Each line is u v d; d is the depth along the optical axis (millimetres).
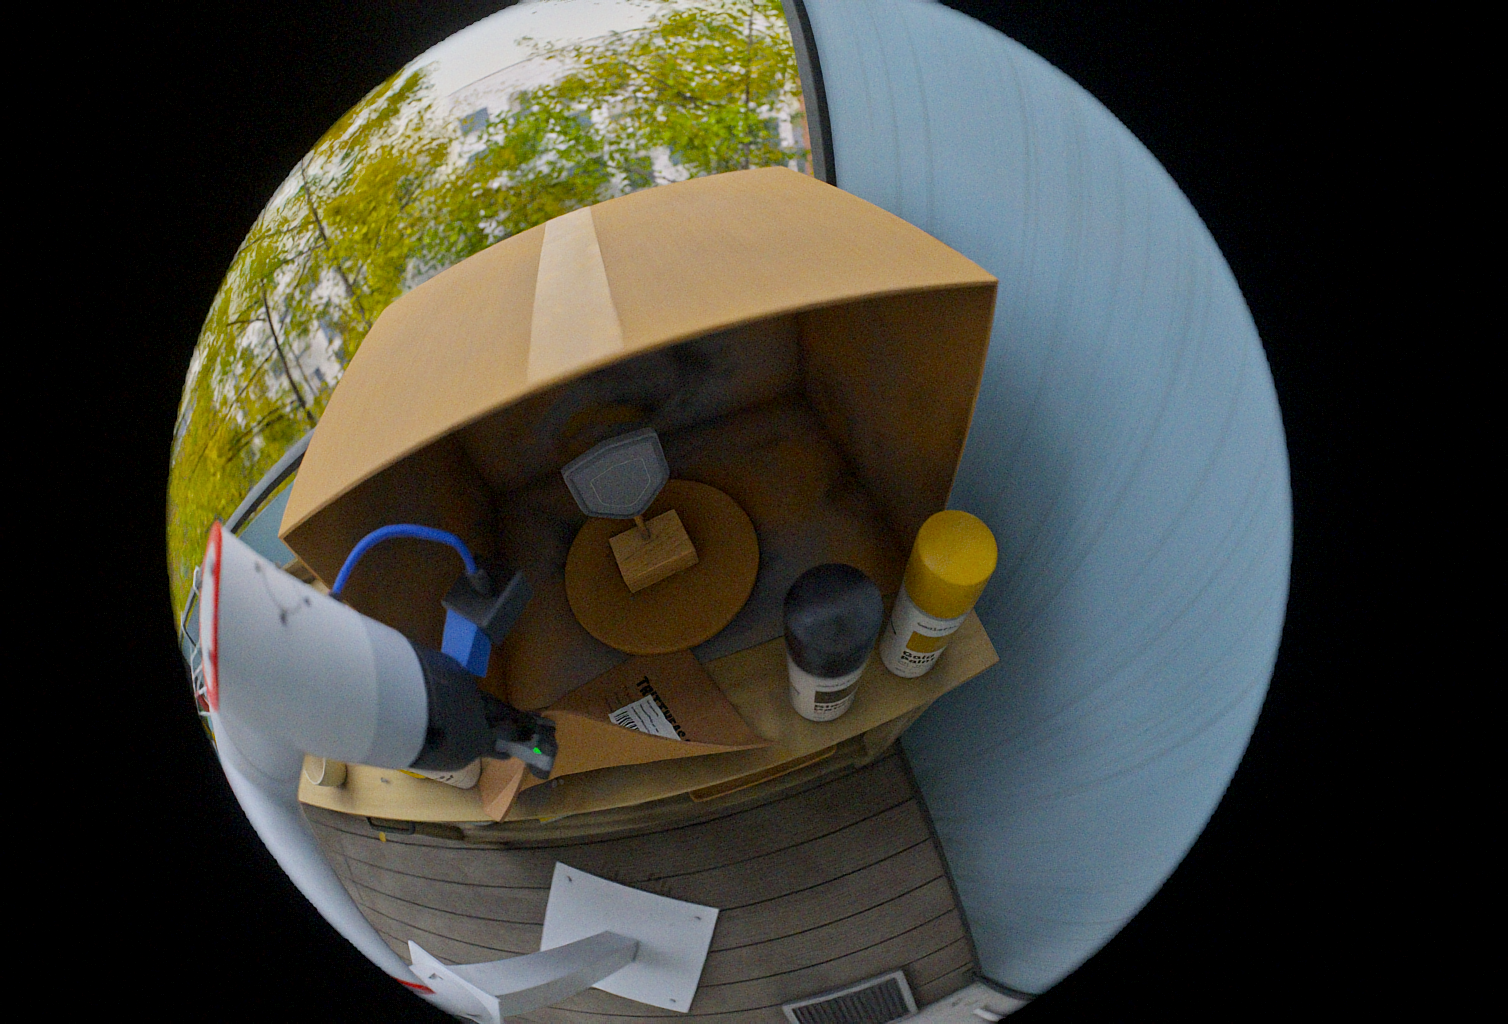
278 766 80
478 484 608
